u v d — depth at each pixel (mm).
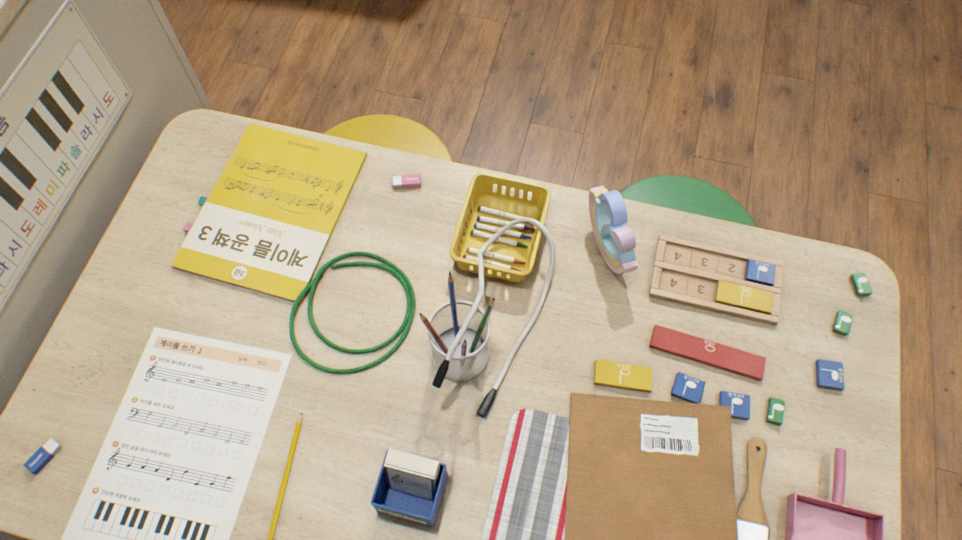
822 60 2017
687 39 2054
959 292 1691
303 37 2060
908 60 2017
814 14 2097
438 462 873
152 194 1157
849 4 2115
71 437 979
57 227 1067
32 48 941
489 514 931
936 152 1873
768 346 1037
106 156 1139
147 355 1032
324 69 2006
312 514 933
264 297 1074
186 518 931
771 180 1835
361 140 1488
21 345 1049
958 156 1868
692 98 1956
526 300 1071
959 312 1668
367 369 1022
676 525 918
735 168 1852
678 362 1026
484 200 1147
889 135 1899
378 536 921
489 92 1967
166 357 1031
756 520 918
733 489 934
